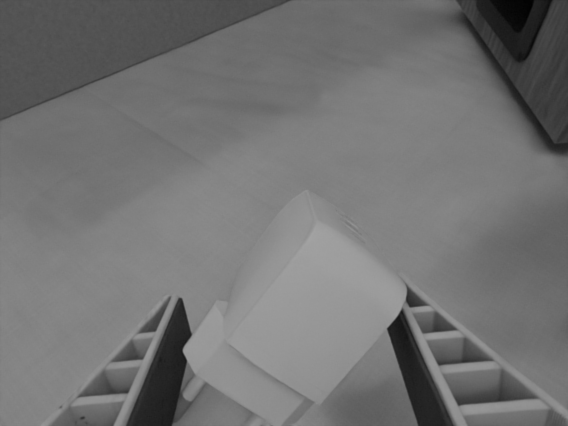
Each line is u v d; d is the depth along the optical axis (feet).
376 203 0.747
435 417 0.251
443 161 0.808
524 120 0.875
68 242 0.727
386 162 0.815
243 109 0.953
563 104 0.726
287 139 0.876
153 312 0.361
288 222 0.332
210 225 0.735
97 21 0.984
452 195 0.750
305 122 0.910
